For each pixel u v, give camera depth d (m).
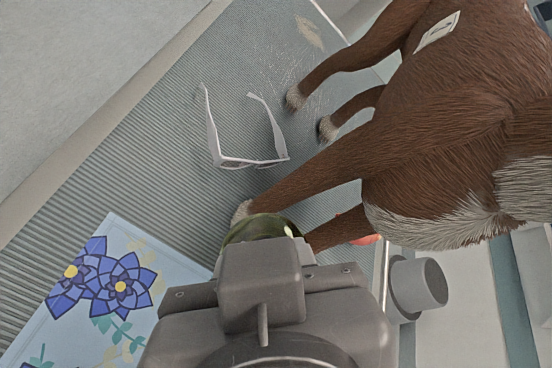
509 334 1.640
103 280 0.361
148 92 0.490
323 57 0.904
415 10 0.478
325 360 0.105
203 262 0.448
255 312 0.123
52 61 1.276
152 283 0.394
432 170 0.276
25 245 0.329
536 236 1.841
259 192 0.563
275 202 0.453
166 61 0.539
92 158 0.402
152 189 0.438
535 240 1.832
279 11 0.837
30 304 0.315
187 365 0.116
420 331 1.999
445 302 1.814
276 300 0.123
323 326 0.124
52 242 0.344
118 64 1.464
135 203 0.416
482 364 1.663
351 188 0.756
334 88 0.880
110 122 0.438
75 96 1.285
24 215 0.340
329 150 0.390
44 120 1.181
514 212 0.258
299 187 0.420
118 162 0.421
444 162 0.273
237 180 0.541
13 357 0.294
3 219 0.328
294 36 0.841
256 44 0.718
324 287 0.149
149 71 0.510
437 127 0.281
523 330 1.607
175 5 1.841
